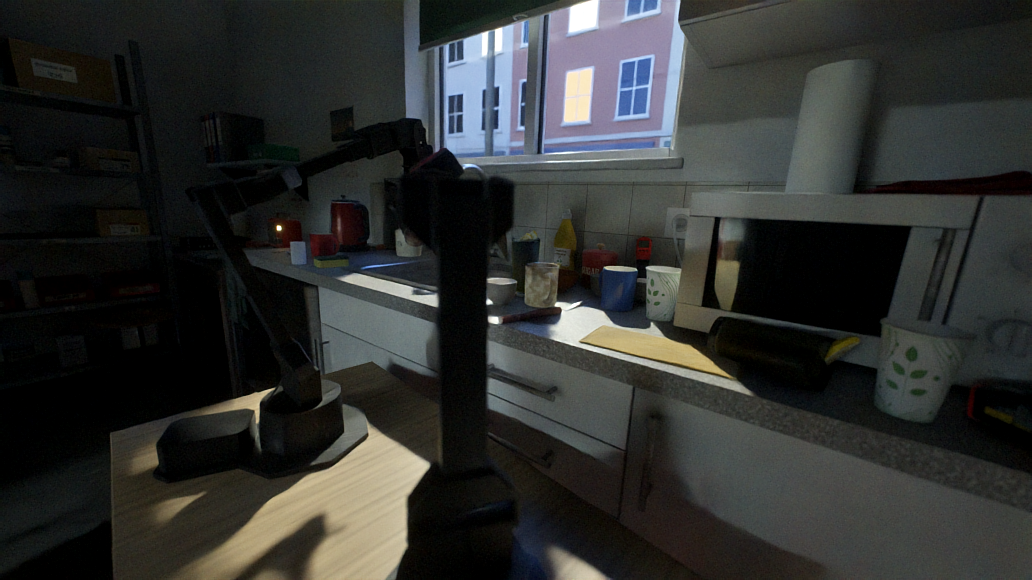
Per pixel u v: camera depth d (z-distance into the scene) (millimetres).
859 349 573
